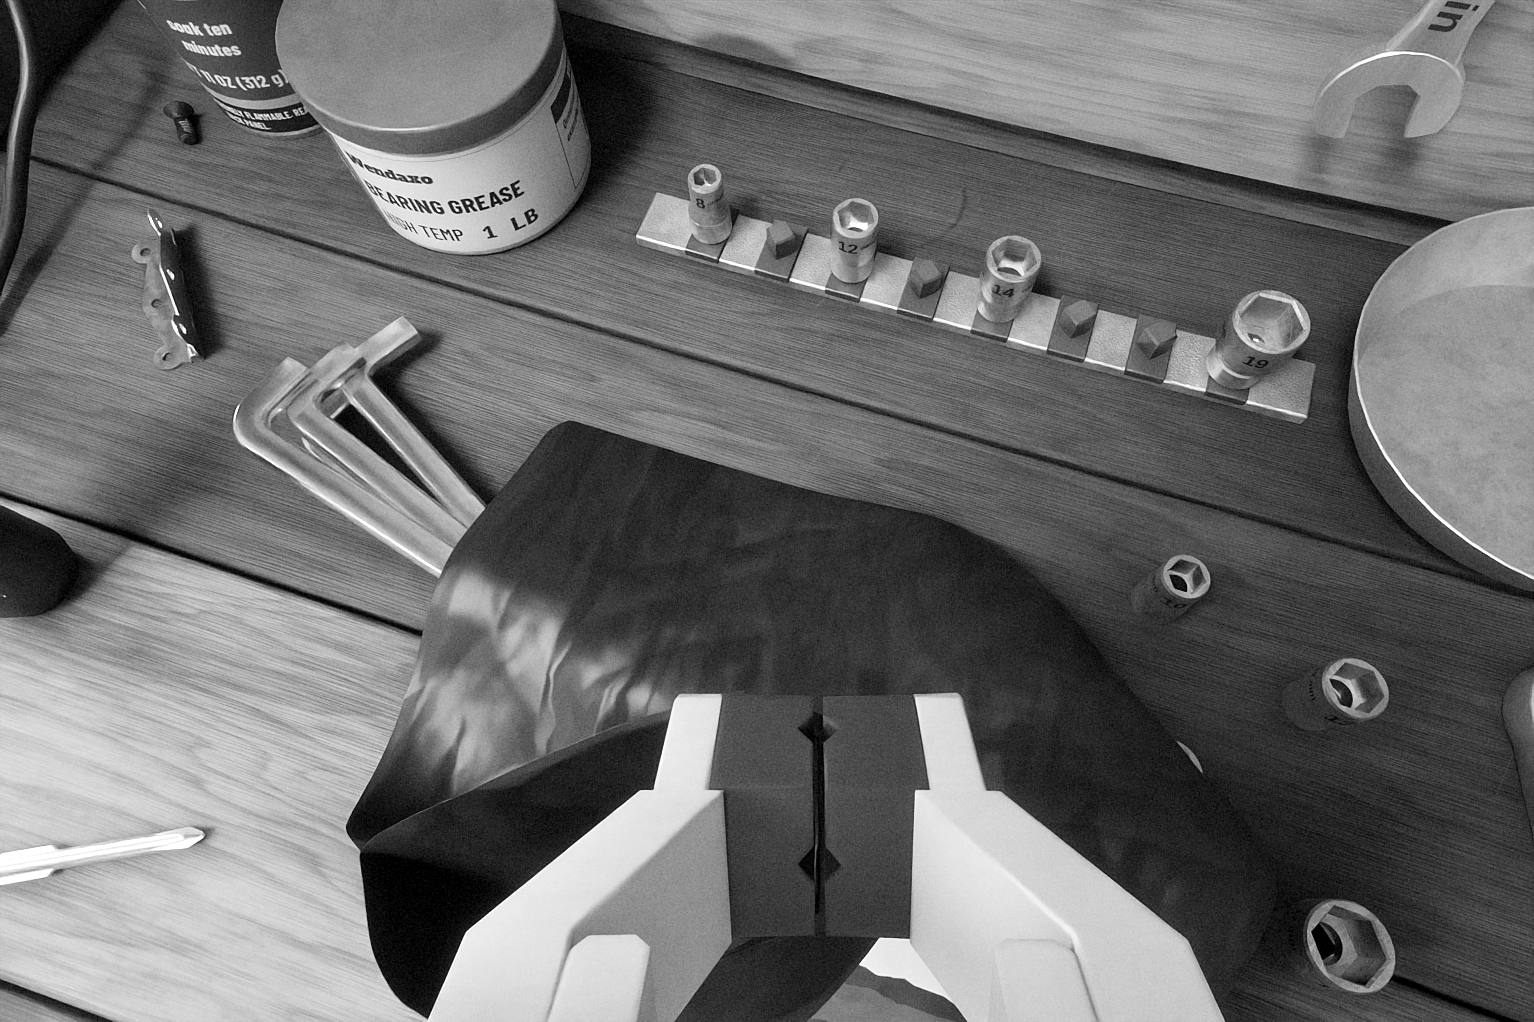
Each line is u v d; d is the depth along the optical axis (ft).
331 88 1.129
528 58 1.142
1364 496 1.168
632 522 1.113
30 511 1.201
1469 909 0.999
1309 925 0.902
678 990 0.276
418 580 1.156
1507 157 1.113
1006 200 1.346
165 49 1.477
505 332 1.284
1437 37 0.926
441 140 1.124
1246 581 1.132
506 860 0.618
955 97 1.277
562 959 0.219
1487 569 1.046
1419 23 0.922
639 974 0.214
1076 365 1.245
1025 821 0.260
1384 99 1.094
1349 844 1.023
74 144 1.412
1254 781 1.048
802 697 0.321
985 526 1.165
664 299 1.298
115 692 1.114
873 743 0.295
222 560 1.174
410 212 1.251
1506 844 1.021
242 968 1.004
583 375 1.257
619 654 1.001
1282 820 1.033
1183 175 1.337
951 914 0.270
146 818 1.062
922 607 1.015
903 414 1.230
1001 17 1.152
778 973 0.397
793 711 0.312
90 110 1.435
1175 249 1.308
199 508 1.197
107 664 1.127
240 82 1.315
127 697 1.112
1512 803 1.036
